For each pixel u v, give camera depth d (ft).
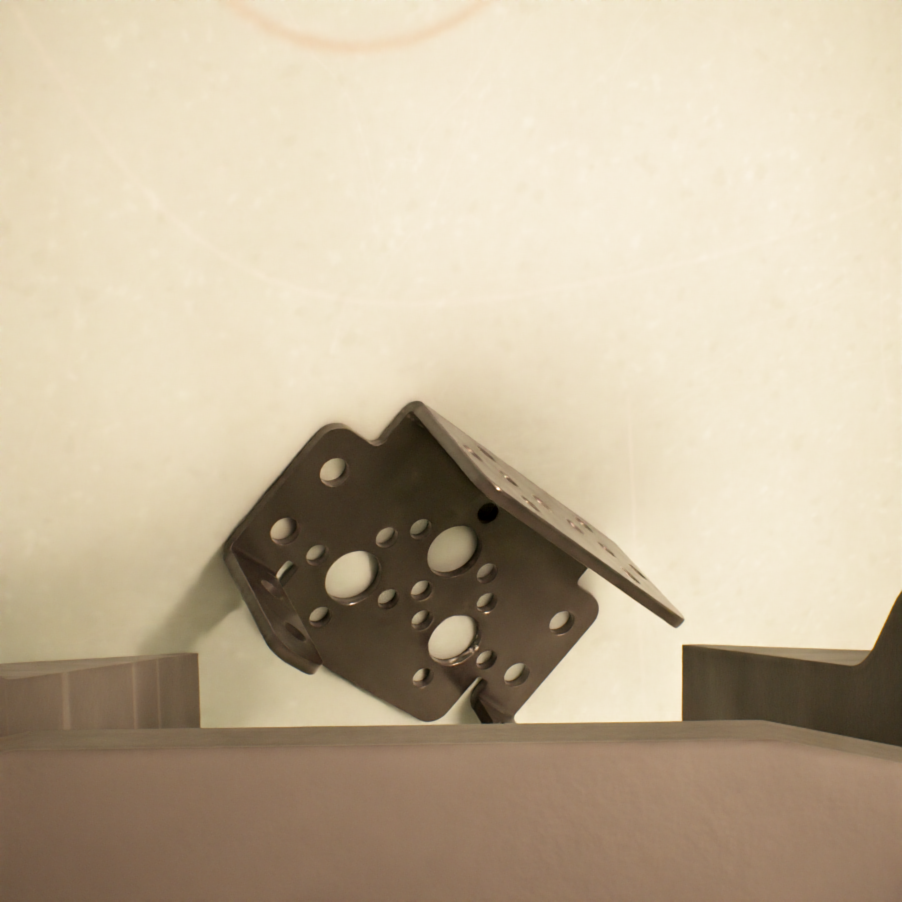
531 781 0.208
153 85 0.643
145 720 0.524
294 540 0.751
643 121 0.734
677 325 0.790
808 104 0.764
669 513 0.839
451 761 0.208
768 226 0.785
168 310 0.686
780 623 0.904
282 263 0.696
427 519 0.774
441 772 0.208
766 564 0.881
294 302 0.706
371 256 0.711
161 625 0.751
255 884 0.209
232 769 0.208
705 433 0.825
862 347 0.841
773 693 0.477
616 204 0.747
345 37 0.664
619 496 0.822
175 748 0.208
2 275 0.652
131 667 0.510
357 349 0.728
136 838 0.209
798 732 0.213
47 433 0.689
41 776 0.208
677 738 0.208
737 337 0.807
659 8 0.713
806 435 0.852
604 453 0.806
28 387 0.677
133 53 0.634
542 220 0.736
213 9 0.639
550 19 0.695
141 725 0.520
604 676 0.871
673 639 0.878
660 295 0.778
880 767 0.207
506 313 0.750
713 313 0.795
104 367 0.686
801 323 0.818
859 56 0.763
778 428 0.842
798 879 0.209
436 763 0.208
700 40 0.727
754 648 0.533
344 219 0.699
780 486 0.860
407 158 0.698
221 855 0.209
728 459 0.839
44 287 0.661
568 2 0.695
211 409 0.713
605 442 0.804
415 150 0.697
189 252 0.678
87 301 0.670
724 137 0.754
